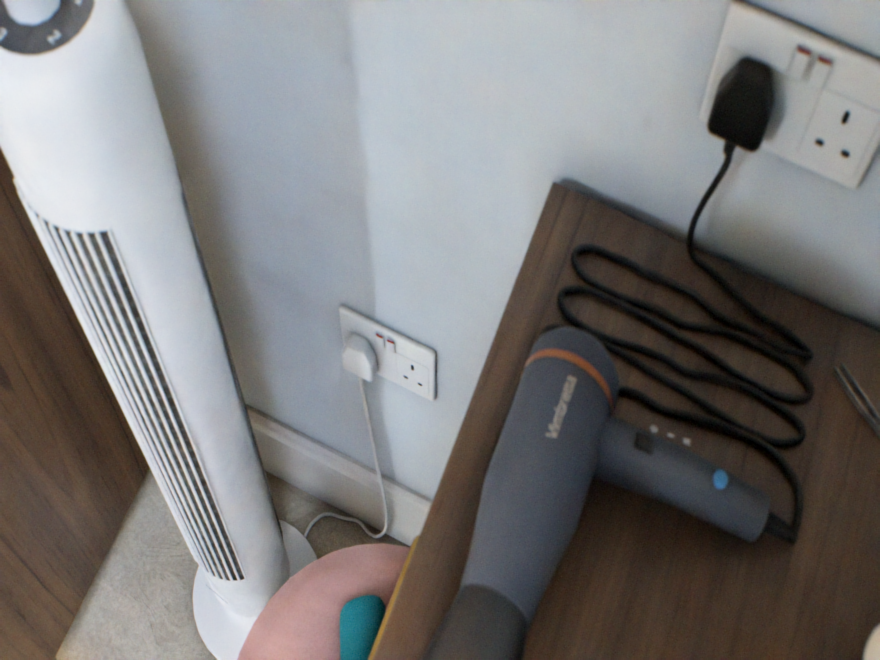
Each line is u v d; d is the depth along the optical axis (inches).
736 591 27.33
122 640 57.38
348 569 40.11
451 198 35.46
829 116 25.89
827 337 30.41
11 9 25.14
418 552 27.17
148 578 58.76
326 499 60.74
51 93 25.30
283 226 41.50
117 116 26.79
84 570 51.68
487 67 30.17
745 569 27.58
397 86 32.46
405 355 44.38
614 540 27.64
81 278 30.90
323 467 57.24
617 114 29.33
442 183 35.06
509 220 34.97
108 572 58.74
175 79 37.30
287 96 35.22
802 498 28.20
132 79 26.87
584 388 25.56
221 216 43.03
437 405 47.13
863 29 24.08
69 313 43.49
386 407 49.55
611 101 29.07
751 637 26.90
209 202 42.62
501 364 29.38
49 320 42.22
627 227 31.39
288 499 61.05
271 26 32.94
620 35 27.24
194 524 45.22
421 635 26.36
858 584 27.63
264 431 57.20
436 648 24.15
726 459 28.74
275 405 55.15
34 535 46.07
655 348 29.90
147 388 35.94
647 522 27.89
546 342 26.32
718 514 26.74
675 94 27.90
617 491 28.17
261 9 32.55
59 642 51.38
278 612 39.50
